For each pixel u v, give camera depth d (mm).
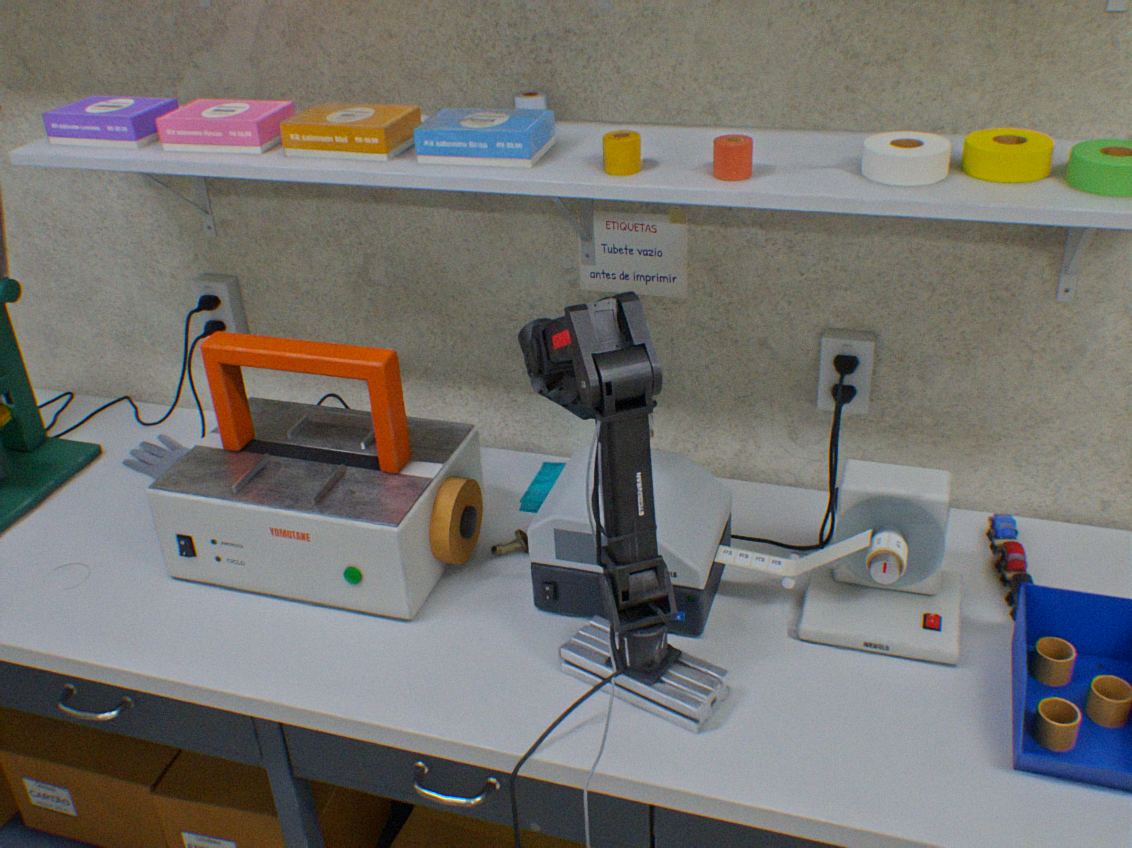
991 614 1530
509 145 1459
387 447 1584
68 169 1994
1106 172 1254
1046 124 1455
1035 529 1688
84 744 2037
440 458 1637
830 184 1349
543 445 1955
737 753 1342
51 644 1582
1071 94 1429
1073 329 1570
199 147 1611
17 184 2047
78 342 2190
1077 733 1335
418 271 1865
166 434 2079
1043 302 1565
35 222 2077
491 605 1604
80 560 1752
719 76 1557
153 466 1960
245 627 1591
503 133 1454
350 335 1973
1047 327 1580
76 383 2246
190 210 1952
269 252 1942
